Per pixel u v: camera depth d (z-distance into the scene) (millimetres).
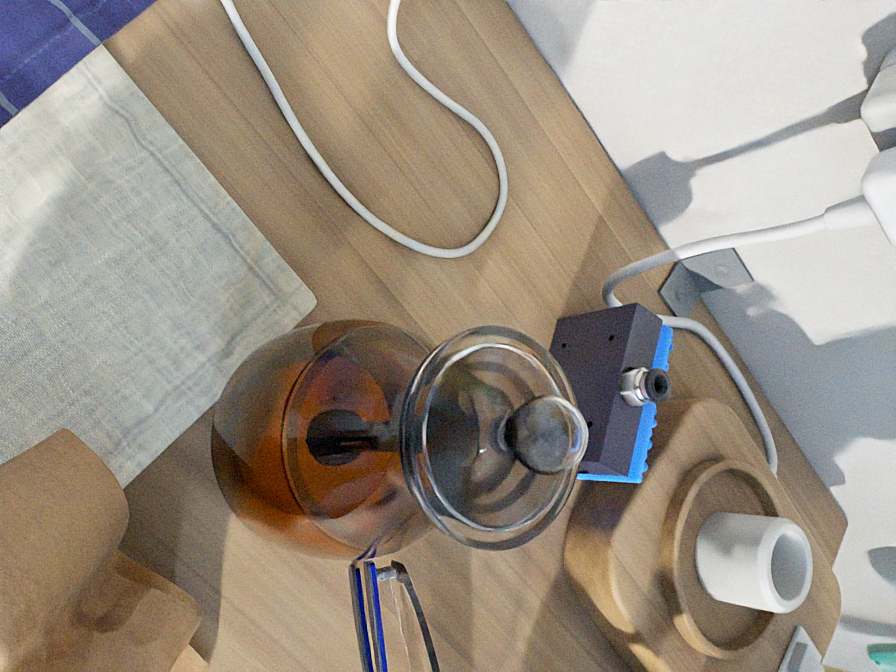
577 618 325
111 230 231
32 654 171
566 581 324
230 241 254
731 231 365
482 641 295
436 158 310
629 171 376
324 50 285
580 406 298
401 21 308
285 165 270
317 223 275
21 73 220
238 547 244
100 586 197
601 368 298
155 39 248
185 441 238
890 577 483
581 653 324
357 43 295
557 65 358
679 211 375
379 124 296
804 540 317
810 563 318
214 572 239
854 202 250
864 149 295
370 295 284
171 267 241
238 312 252
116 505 192
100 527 187
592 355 307
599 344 306
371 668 246
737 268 375
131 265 234
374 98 296
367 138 292
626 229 375
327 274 274
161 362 235
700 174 352
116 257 231
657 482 319
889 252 320
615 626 313
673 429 333
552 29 345
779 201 336
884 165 231
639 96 342
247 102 265
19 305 214
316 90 281
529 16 348
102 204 231
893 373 365
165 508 232
